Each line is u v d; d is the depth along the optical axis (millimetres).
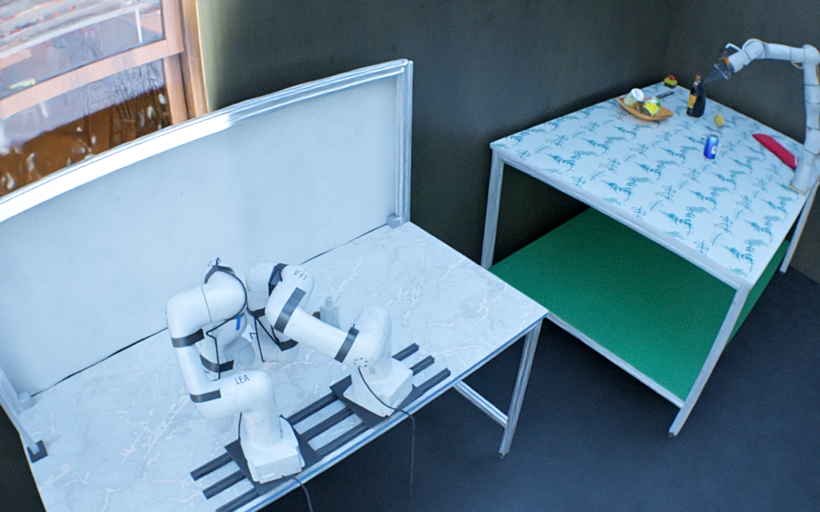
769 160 2583
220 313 1116
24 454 1583
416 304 1817
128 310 1588
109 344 1589
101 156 1291
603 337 2501
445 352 1653
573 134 2633
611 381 2604
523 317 1770
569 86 2813
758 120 3147
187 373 1095
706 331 2513
